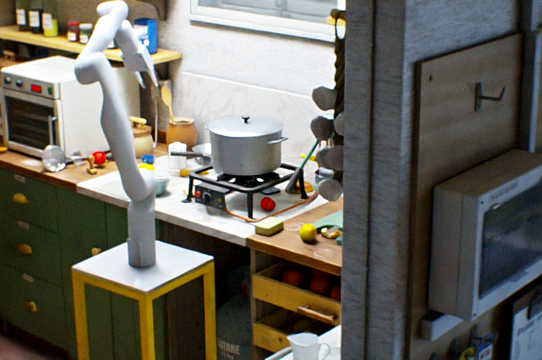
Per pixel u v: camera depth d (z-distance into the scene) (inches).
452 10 72.89
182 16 178.48
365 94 71.89
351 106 72.89
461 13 73.89
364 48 71.02
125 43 151.77
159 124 188.49
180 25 179.28
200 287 167.34
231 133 152.74
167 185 161.73
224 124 156.46
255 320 150.98
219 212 155.31
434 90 72.19
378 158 72.50
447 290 75.62
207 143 180.58
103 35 144.16
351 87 72.50
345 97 73.07
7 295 189.45
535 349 91.38
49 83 172.15
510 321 89.09
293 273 149.07
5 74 179.35
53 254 177.20
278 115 168.89
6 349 189.18
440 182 75.27
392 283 74.36
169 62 183.11
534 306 88.61
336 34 75.88
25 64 183.63
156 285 140.92
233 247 171.63
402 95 70.20
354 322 77.46
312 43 162.25
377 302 75.61
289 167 161.12
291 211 155.63
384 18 69.42
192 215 154.17
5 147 183.75
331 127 78.58
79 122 176.18
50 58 188.13
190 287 165.52
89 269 145.88
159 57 176.88
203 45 176.98
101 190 164.18
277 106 168.56
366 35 70.66
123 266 146.88
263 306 151.74
